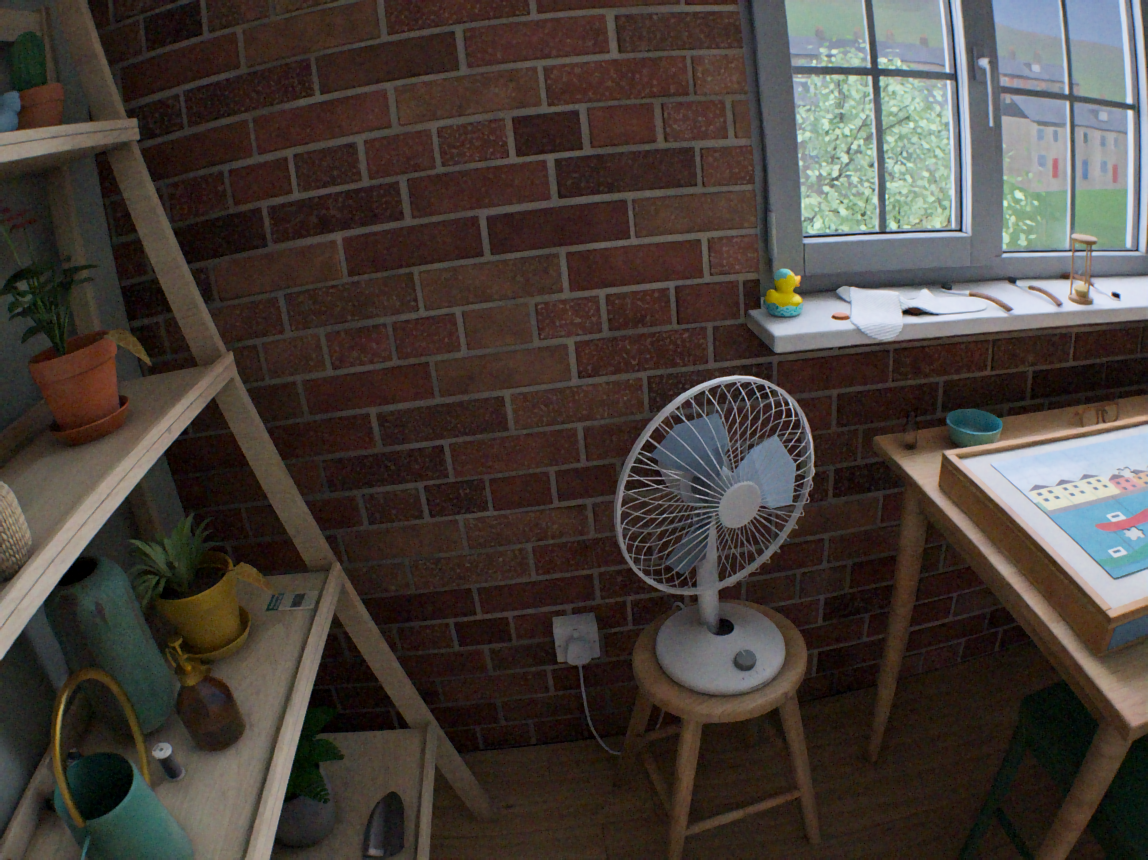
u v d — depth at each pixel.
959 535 0.932
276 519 1.365
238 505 1.354
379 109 1.091
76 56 0.815
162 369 1.231
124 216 1.116
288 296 1.201
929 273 1.326
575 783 1.519
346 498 1.356
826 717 1.586
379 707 1.566
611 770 1.542
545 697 1.579
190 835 0.680
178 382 0.959
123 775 0.652
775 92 1.161
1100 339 1.324
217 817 0.707
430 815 1.132
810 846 1.272
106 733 0.827
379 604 1.454
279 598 1.102
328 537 1.387
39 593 0.506
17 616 0.470
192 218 1.136
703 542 1.136
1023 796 1.238
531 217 1.179
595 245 1.209
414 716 1.305
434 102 1.093
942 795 1.306
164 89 1.038
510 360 1.273
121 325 1.164
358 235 1.172
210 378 0.928
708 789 1.455
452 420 1.309
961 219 1.298
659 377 1.301
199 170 1.105
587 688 1.580
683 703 1.108
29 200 0.875
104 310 1.106
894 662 1.309
